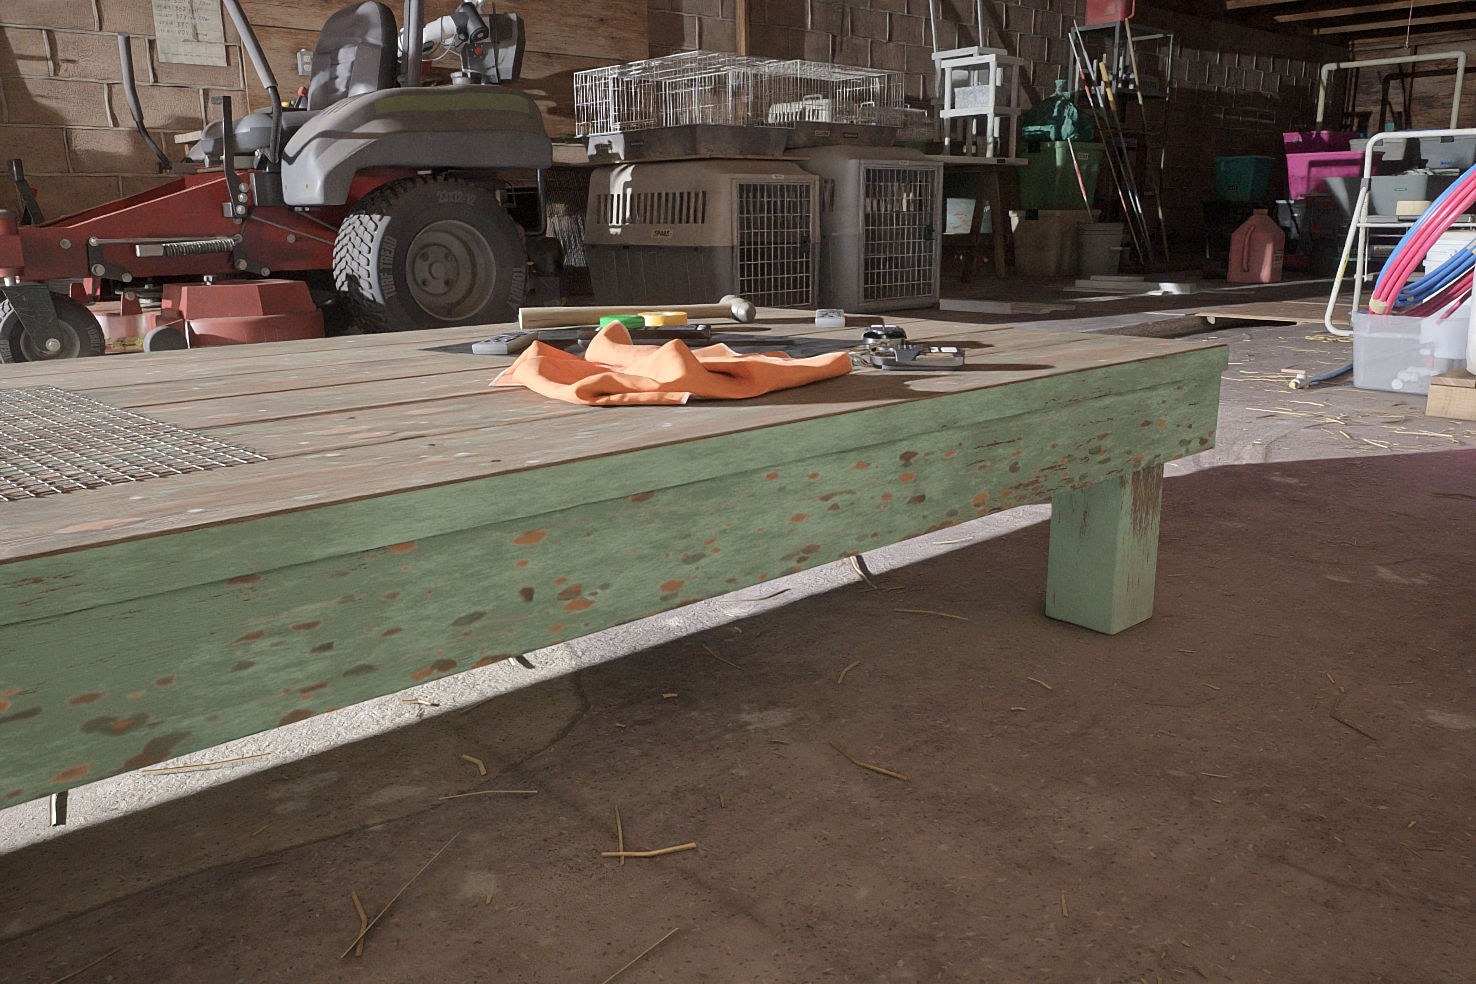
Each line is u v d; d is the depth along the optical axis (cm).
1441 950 72.5
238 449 72.2
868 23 817.6
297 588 59.3
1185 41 1106.7
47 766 52.8
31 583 50.7
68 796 93.8
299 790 94.3
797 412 84.6
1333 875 80.8
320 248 369.2
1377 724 104.2
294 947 74.1
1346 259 416.2
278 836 87.3
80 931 76.0
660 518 74.9
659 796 92.8
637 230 507.5
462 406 89.3
